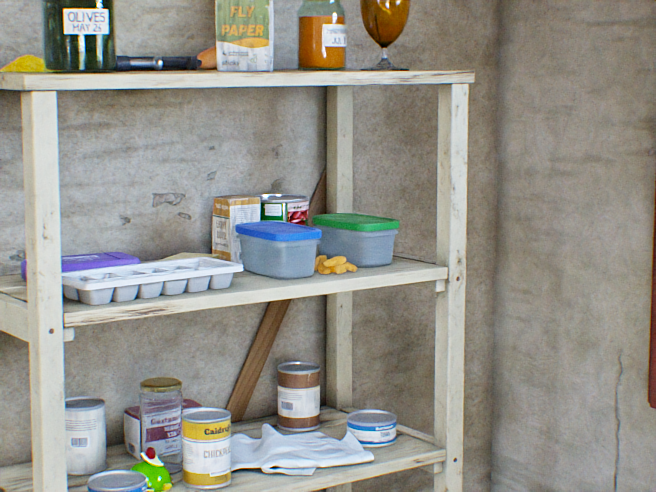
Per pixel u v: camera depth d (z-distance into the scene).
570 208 2.591
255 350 2.441
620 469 2.542
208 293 1.977
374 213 2.576
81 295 1.896
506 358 2.772
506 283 2.754
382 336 2.623
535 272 2.683
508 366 2.769
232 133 2.369
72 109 2.186
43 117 1.774
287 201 2.278
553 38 2.590
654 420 2.464
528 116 2.663
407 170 2.611
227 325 2.410
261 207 2.285
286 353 2.493
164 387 2.107
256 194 2.414
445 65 2.637
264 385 2.472
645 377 2.473
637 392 2.492
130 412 2.217
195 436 2.047
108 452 2.247
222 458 2.061
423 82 2.142
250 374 2.440
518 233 2.713
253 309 2.438
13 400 2.185
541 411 2.701
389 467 2.199
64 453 1.849
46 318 1.810
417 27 2.585
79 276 1.957
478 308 2.763
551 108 2.610
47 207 1.793
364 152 2.545
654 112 2.405
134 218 2.275
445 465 2.275
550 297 2.654
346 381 2.525
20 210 2.154
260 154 2.409
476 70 2.685
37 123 1.771
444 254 2.232
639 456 2.501
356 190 2.544
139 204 2.278
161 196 2.301
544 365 2.684
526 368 2.726
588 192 2.550
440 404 2.272
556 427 2.671
